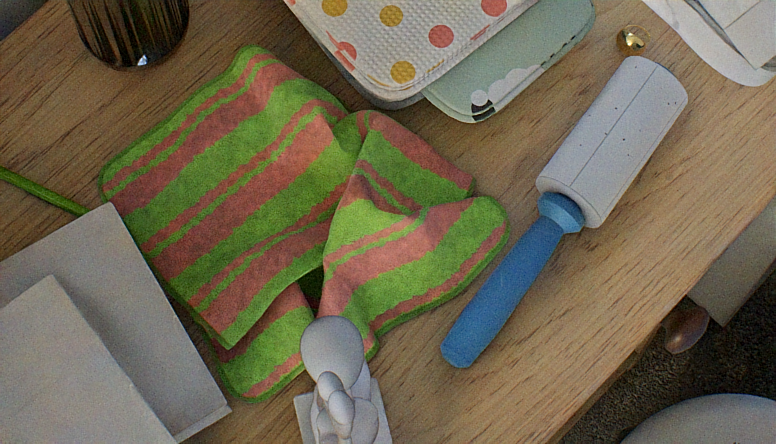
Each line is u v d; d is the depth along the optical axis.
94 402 0.895
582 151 0.973
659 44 1.054
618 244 0.995
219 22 1.062
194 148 1.013
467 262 0.987
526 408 0.952
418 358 0.965
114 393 0.897
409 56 1.002
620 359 0.965
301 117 1.000
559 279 0.986
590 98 1.038
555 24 1.028
